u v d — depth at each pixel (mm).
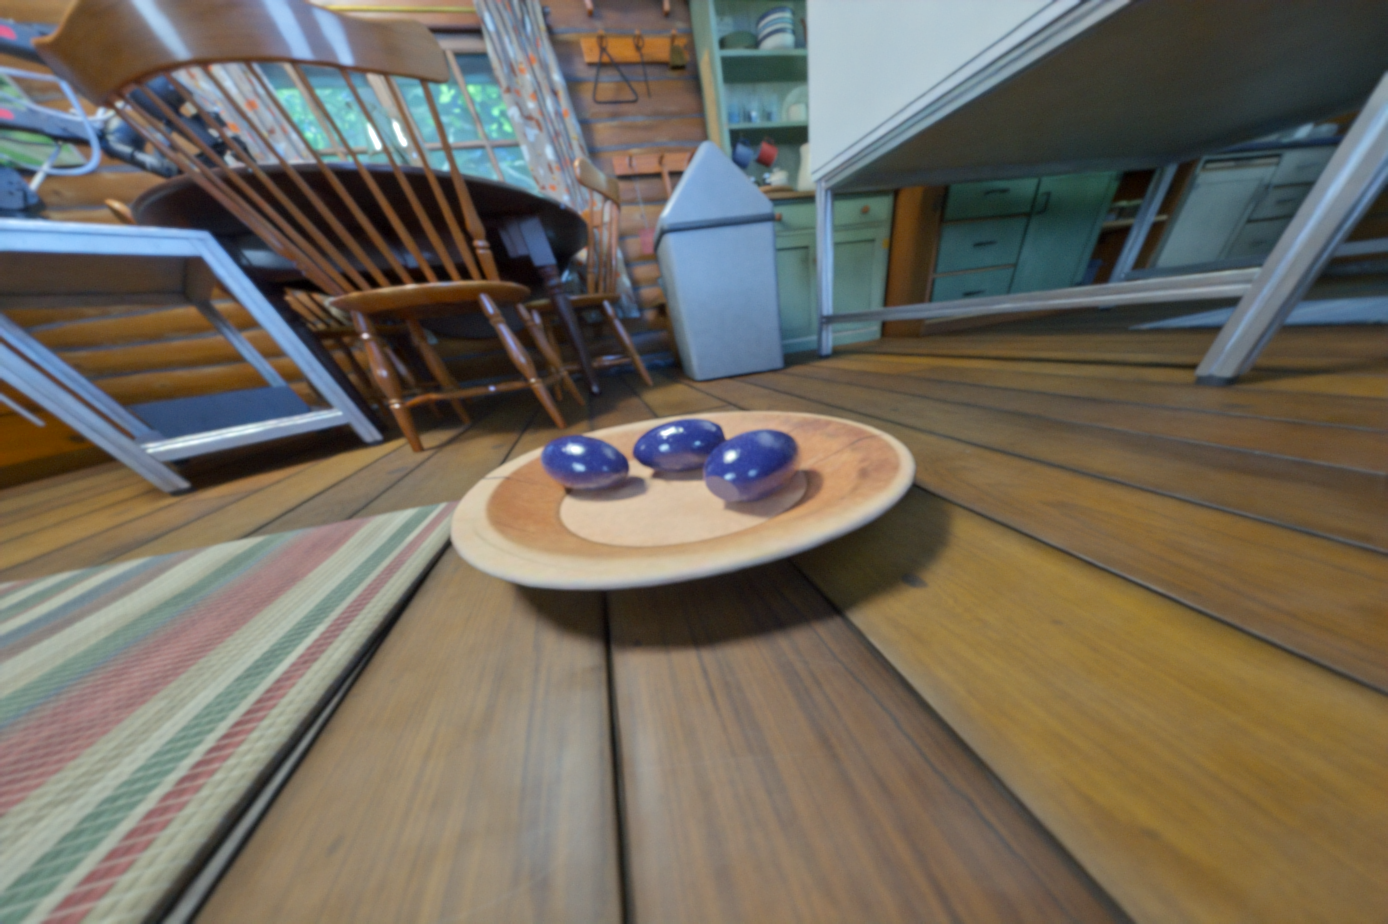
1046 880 142
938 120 894
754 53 1455
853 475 366
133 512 784
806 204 1696
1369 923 124
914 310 1154
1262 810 152
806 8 1544
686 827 171
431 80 615
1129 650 222
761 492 348
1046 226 1780
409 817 190
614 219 1314
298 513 647
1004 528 348
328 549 477
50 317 1496
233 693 270
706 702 226
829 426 478
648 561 257
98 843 188
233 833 193
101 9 472
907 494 431
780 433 373
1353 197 478
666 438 437
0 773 237
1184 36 759
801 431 503
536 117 1457
